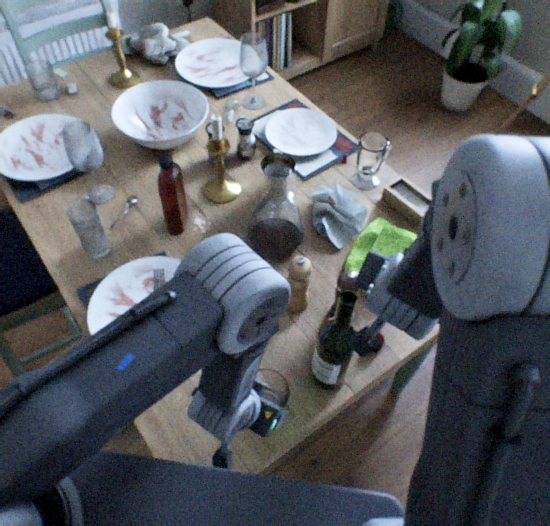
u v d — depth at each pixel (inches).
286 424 38.96
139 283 45.75
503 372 9.27
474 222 8.76
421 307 16.41
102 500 19.74
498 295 8.53
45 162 54.67
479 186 8.71
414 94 113.15
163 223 50.55
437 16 118.93
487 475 9.94
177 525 19.28
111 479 20.20
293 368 41.69
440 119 108.17
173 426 38.69
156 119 58.88
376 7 112.41
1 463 14.43
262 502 19.82
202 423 26.11
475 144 9.10
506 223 8.08
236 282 17.85
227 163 55.80
